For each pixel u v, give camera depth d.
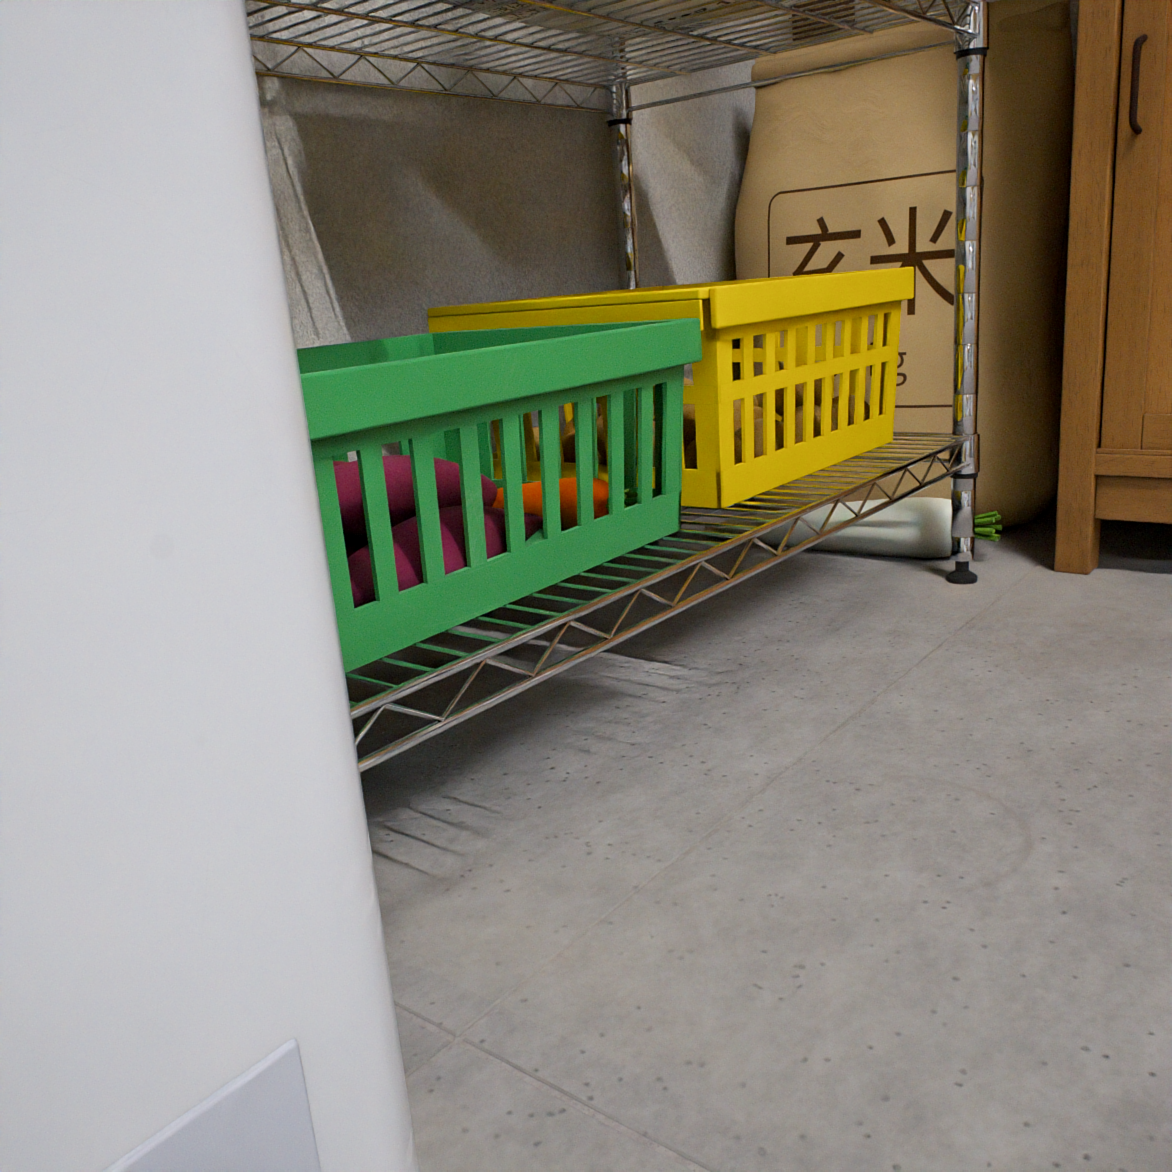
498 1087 0.473
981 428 1.286
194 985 0.276
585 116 1.259
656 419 0.775
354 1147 0.327
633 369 0.690
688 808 0.706
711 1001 0.517
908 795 0.700
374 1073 0.331
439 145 1.088
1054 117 1.210
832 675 0.914
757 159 1.406
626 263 1.296
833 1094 0.453
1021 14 1.225
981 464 1.297
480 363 0.574
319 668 0.298
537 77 1.155
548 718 0.872
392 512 0.618
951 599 1.089
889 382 1.063
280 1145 0.302
